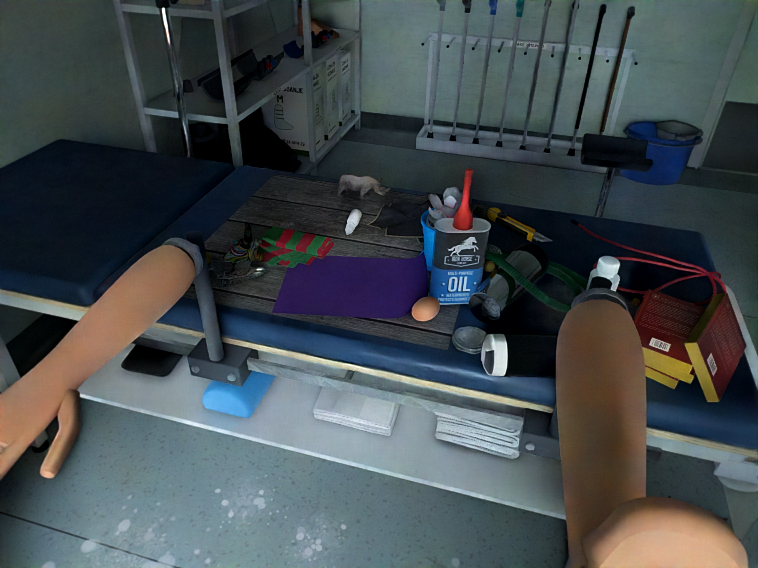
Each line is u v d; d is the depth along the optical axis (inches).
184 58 98.74
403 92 142.06
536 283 45.03
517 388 38.54
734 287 94.42
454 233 40.99
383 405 57.30
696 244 52.96
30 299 48.18
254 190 59.78
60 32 72.85
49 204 56.31
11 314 73.22
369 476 63.26
